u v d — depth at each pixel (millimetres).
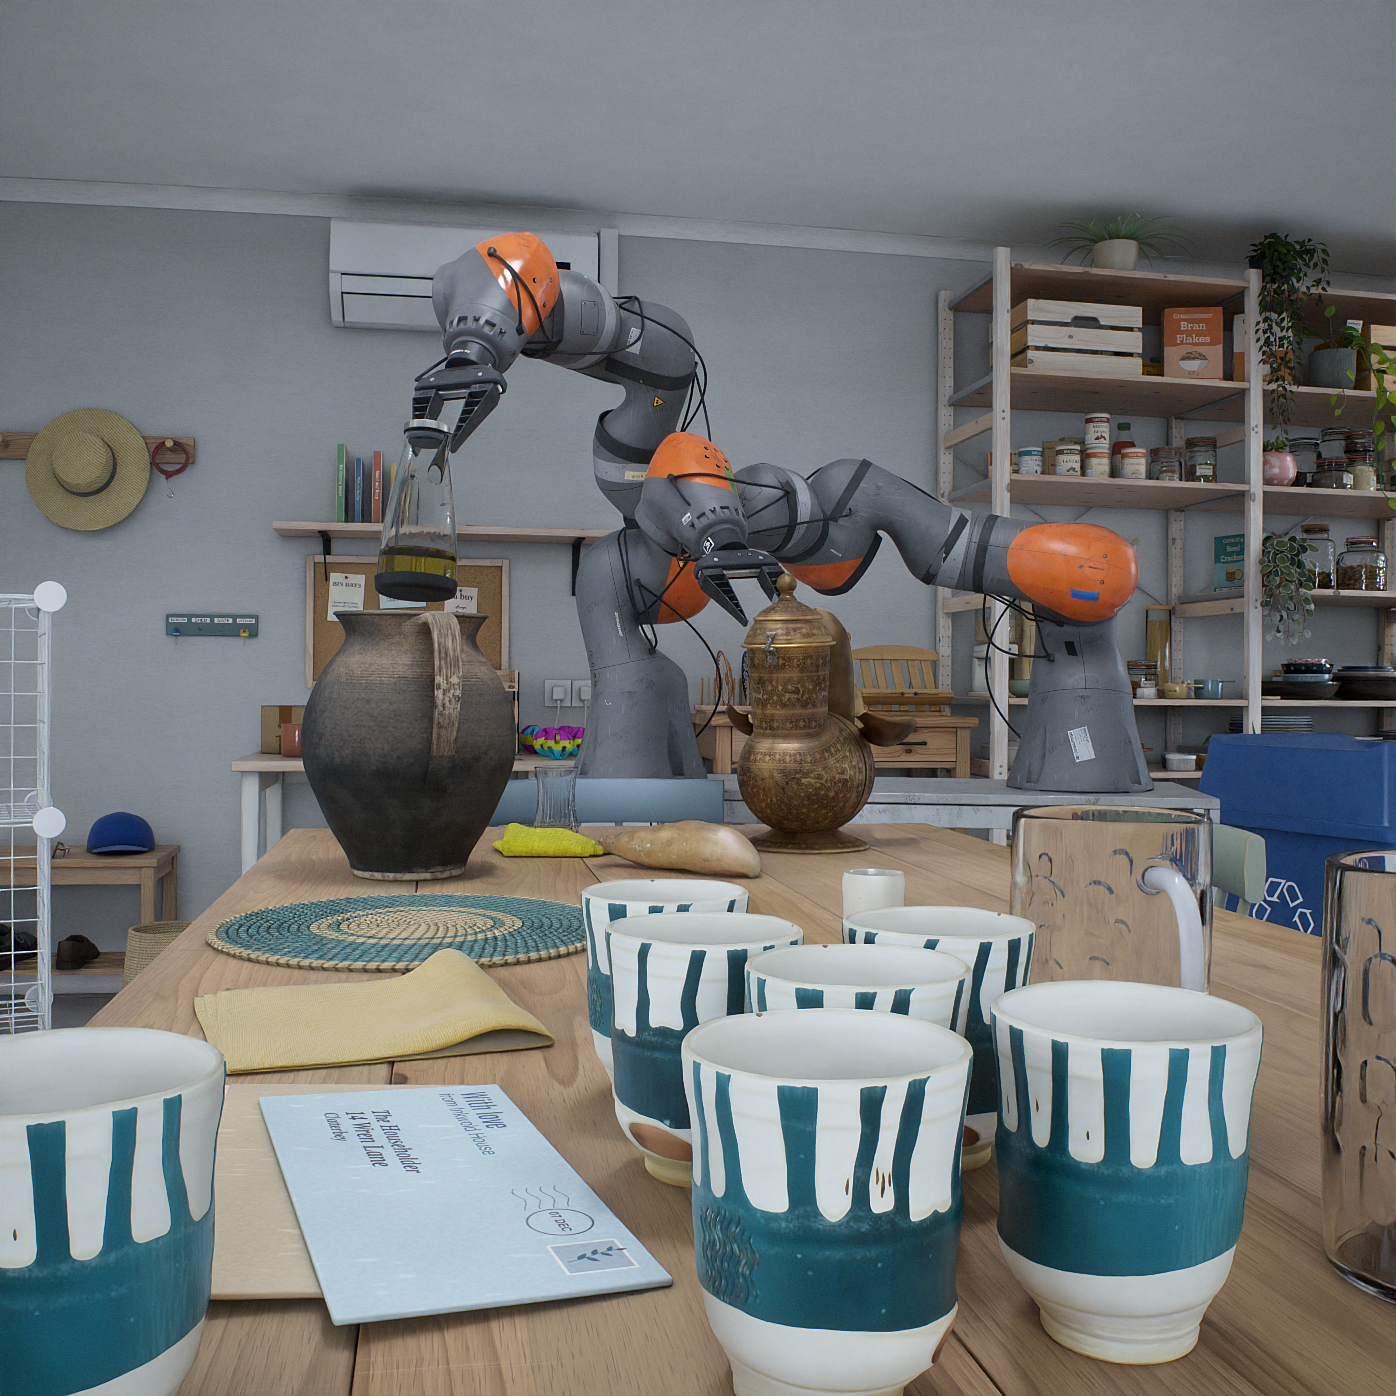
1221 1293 434
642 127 3613
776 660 1576
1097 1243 379
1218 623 4726
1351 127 3513
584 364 2002
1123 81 3284
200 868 4111
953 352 4540
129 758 4071
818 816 1601
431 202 4176
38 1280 301
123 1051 373
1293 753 2618
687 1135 514
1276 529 4766
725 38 3100
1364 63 3143
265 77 3303
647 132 3647
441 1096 616
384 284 4015
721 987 512
